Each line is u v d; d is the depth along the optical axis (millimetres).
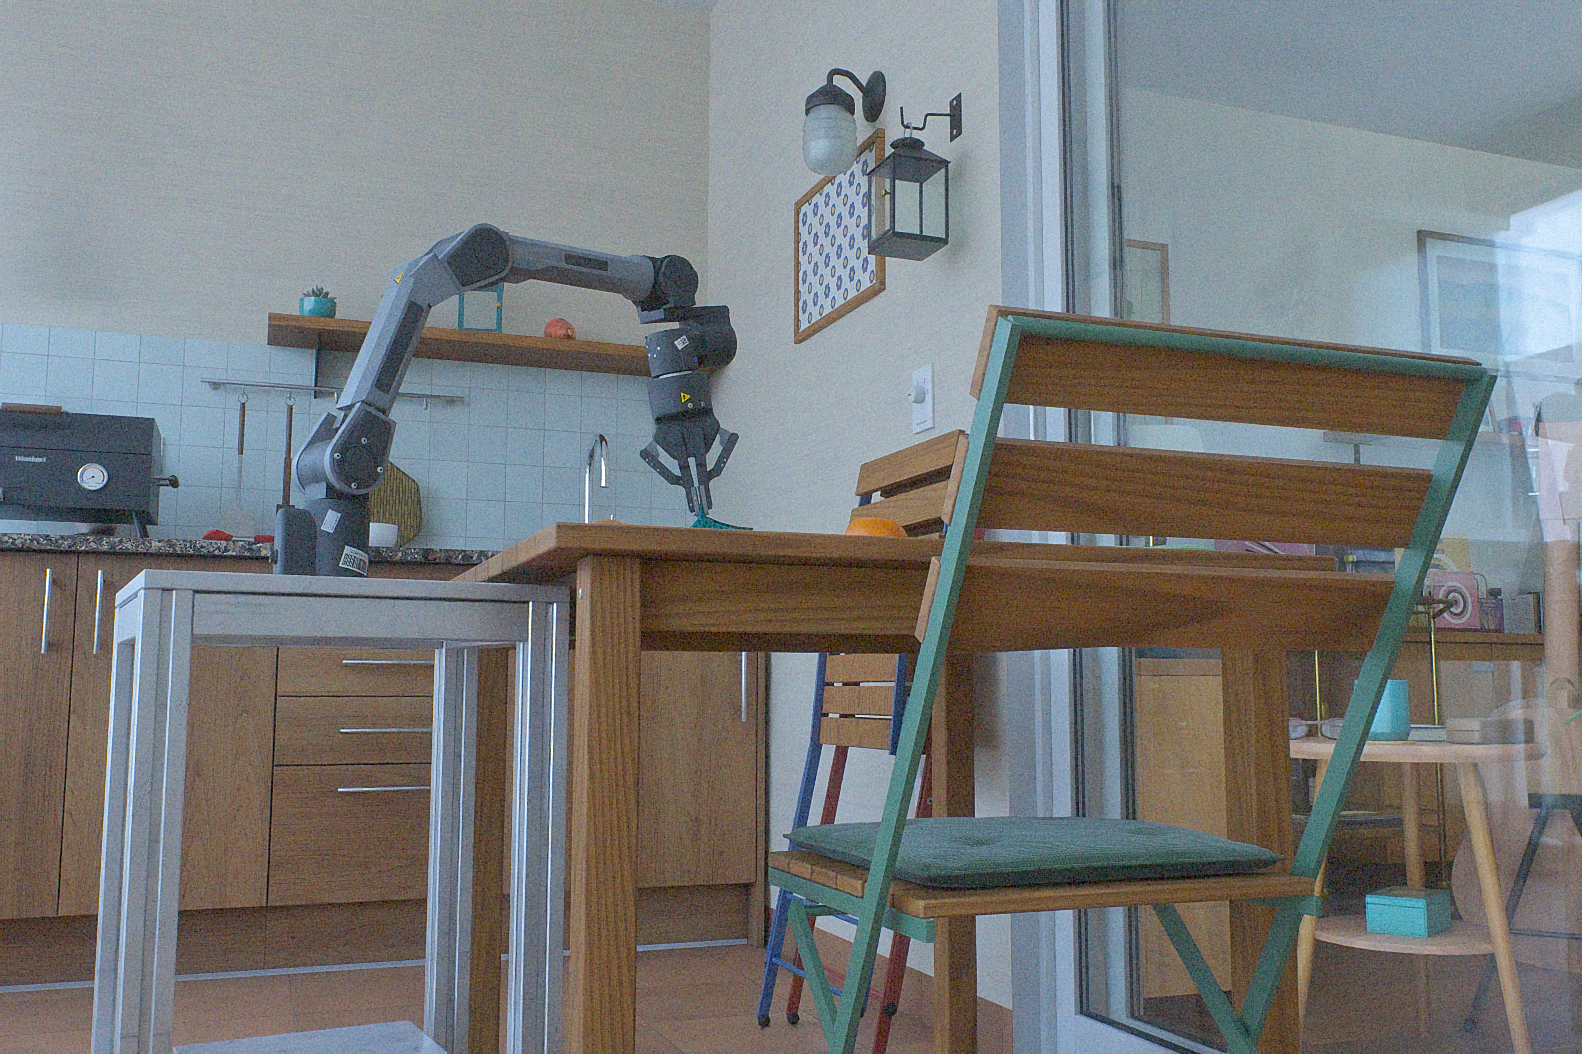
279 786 2975
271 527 3543
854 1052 2362
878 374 2881
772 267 3520
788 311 3398
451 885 1574
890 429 2814
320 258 3661
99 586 2852
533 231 3871
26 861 2795
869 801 2835
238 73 3635
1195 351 958
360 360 1454
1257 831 1411
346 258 3684
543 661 1333
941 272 2629
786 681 3306
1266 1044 1389
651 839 3248
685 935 3319
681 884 3262
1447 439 1074
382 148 3747
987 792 2383
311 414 3605
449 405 3729
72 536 2847
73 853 2826
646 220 3992
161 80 3566
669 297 1712
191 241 3552
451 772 1579
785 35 3501
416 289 1475
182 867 2894
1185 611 1060
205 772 2927
